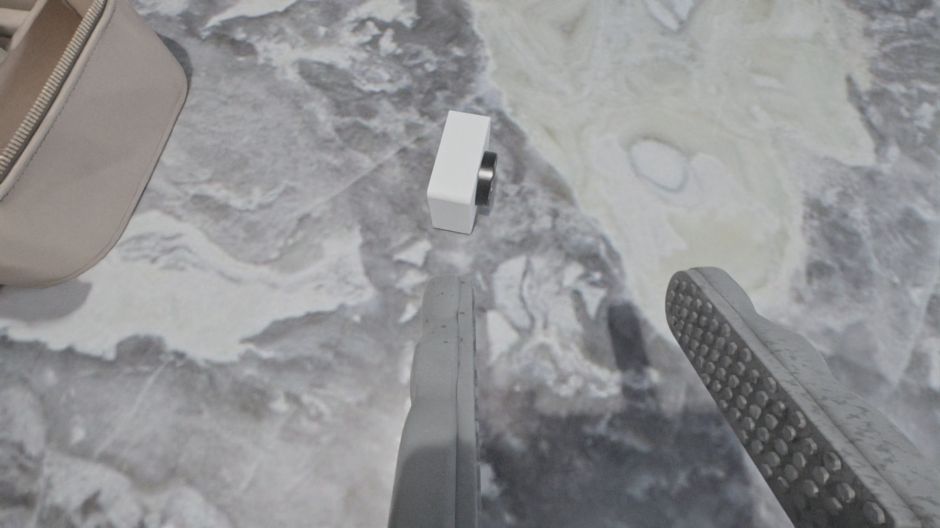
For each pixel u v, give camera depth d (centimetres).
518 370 20.3
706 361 10.7
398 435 19.4
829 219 22.8
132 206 23.2
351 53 27.1
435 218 21.4
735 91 25.7
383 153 24.5
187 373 20.4
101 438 19.5
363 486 18.7
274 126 25.2
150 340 21.0
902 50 26.7
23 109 22.7
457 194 19.0
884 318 21.0
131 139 22.4
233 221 23.2
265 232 22.9
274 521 18.3
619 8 28.1
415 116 25.4
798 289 21.5
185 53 27.2
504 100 25.7
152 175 24.2
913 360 20.3
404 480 6.6
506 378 20.2
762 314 21.1
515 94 25.8
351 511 18.4
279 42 27.4
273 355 20.7
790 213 23.0
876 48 26.8
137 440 19.5
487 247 22.5
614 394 19.9
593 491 18.6
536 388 20.0
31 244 19.1
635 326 21.0
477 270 22.1
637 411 19.7
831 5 28.0
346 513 18.4
